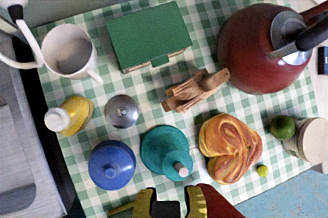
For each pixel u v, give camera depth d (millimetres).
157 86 448
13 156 512
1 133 506
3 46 385
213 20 465
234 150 427
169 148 409
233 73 414
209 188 388
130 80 439
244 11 387
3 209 413
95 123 430
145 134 446
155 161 436
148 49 370
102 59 429
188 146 452
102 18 427
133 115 434
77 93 423
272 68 355
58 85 416
